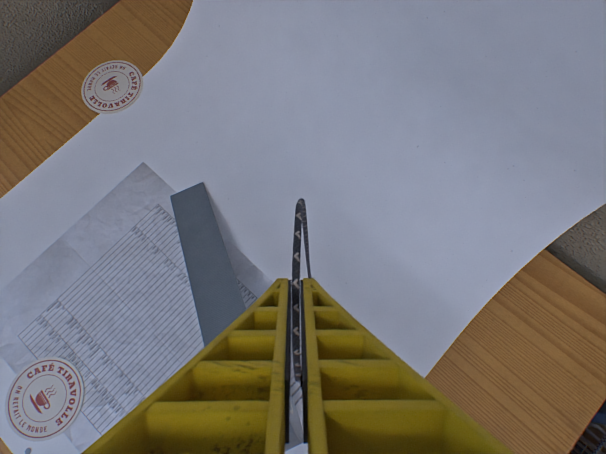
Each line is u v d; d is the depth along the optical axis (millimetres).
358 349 116
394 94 516
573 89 358
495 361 521
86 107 651
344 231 573
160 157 619
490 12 359
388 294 547
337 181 585
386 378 101
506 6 345
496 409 505
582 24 314
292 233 577
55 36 732
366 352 114
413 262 553
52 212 601
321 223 579
